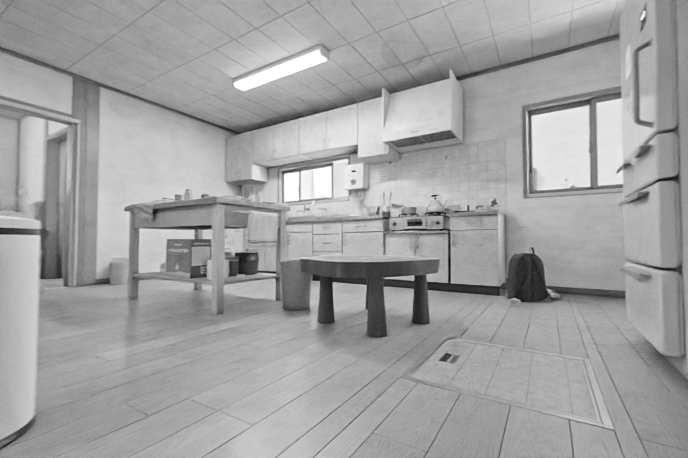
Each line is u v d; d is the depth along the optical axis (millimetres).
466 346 1640
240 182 5638
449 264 3425
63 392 1148
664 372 1327
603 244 3161
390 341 1719
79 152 3893
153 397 1106
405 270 1897
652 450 832
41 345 1668
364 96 4433
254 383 1212
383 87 4176
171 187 4841
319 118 4582
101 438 879
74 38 3194
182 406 1046
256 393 1132
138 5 2745
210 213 2410
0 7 2786
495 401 1078
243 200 2513
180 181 4961
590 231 3217
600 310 2508
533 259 2854
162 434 895
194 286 3562
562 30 3066
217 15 2857
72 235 3820
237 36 3146
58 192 4701
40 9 2803
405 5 2734
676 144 1271
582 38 3189
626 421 964
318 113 5020
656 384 1215
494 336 1814
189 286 3833
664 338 1271
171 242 2751
